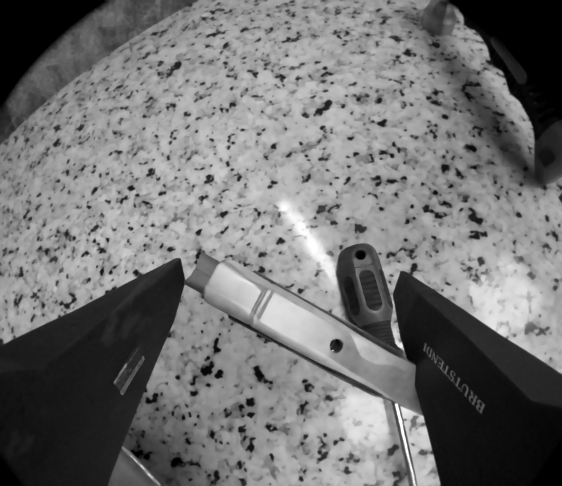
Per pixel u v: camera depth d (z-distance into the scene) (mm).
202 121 290
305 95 279
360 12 300
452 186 236
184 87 306
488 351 56
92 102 327
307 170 258
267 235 249
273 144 270
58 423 50
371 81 273
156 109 304
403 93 264
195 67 312
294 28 306
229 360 229
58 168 308
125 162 293
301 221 248
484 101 251
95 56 340
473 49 268
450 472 64
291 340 73
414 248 229
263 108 282
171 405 228
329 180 253
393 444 198
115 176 290
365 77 275
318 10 310
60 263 276
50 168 311
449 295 216
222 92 296
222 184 268
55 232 286
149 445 222
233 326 235
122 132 304
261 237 250
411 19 289
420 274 223
